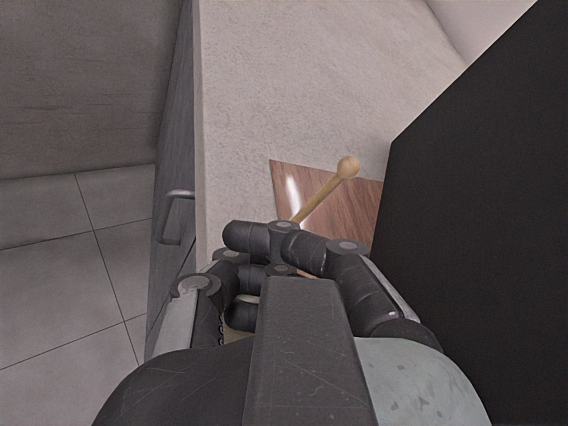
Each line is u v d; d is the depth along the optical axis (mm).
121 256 1056
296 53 416
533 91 209
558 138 169
